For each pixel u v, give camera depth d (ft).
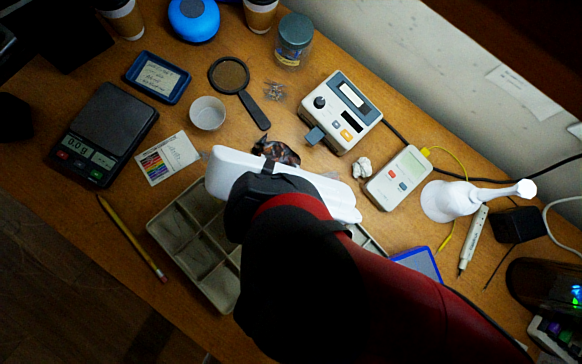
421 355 0.697
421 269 1.589
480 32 0.554
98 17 1.808
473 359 0.693
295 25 1.639
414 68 1.795
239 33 1.893
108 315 3.733
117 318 3.739
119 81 1.752
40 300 3.680
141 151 1.694
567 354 1.667
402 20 1.582
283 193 0.956
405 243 1.769
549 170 1.658
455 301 0.778
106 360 3.644
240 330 1.585
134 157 1.680
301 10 2.010
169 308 1.566
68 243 3.829
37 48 1.481
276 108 1.830
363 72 1.941
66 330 3.654
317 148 1.814
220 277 1.609
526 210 1.705
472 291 1.762
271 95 1.842
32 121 1.658
